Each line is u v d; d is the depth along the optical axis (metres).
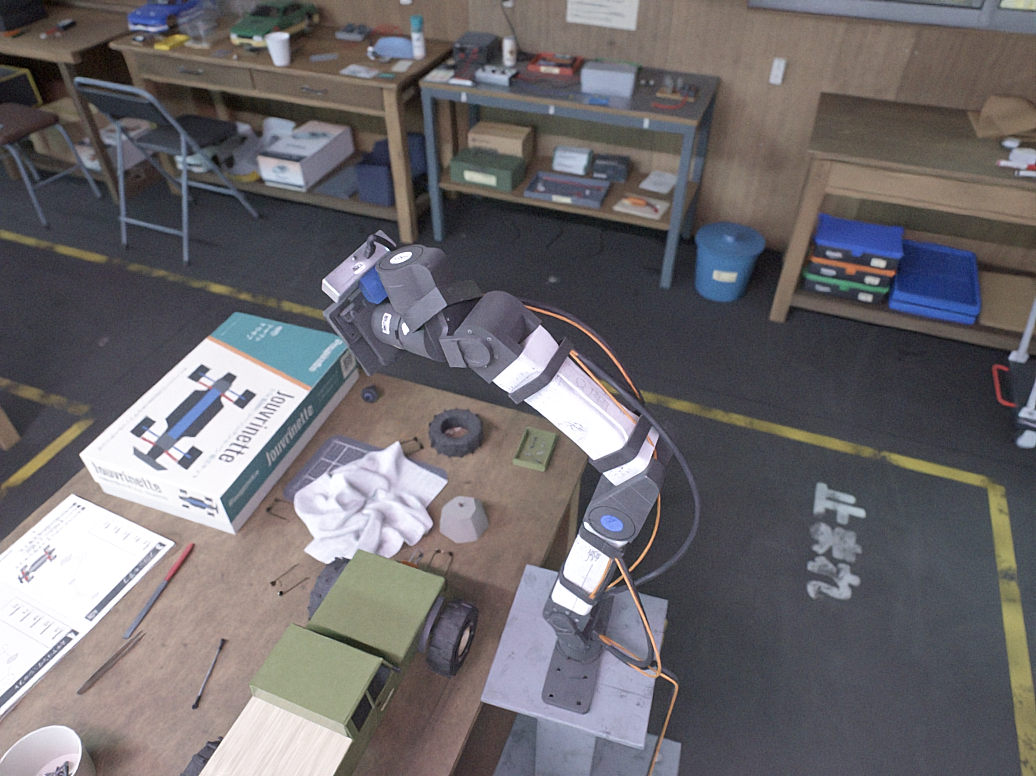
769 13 2.778
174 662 1.100
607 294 3.125
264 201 3.769
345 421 1.490
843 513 2.234
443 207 3.715
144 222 3.606
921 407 2.589
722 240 2.989
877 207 3.092
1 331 2.939
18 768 0.952
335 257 3.356
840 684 1.829
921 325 2.765
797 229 2.700
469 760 1.458
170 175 3.759
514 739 1.718
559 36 3.138
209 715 1.040
